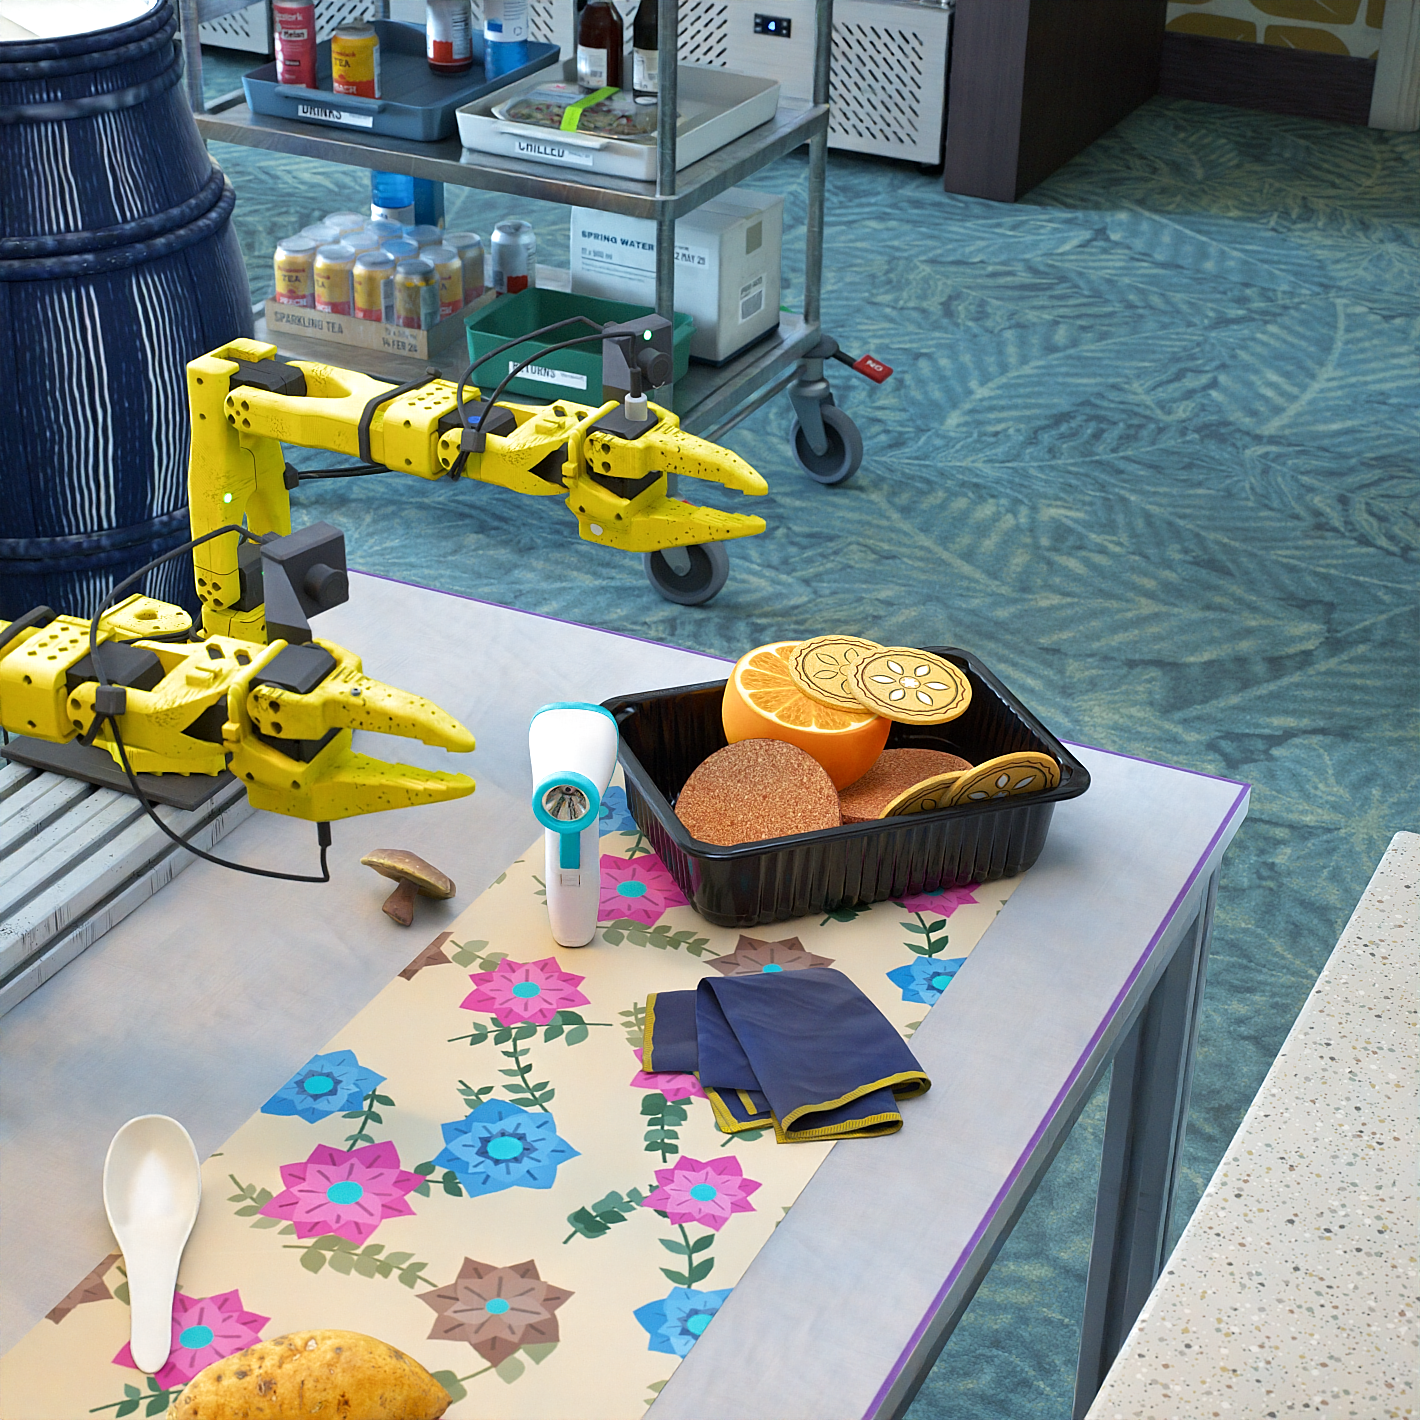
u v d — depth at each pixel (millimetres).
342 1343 1120
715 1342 1199
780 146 3713
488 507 4004
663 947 1474
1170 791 1636
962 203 5320
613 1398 1166
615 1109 1346
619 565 3838
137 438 3224
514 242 3993
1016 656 3615
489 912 1501
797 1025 1381
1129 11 5705
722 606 3729
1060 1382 2387
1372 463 4216
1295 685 3557
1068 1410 2356
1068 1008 1432
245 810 1579
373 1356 1119
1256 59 5893
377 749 1662
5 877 1450
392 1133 1325
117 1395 1161
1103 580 3826
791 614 3712
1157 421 4350
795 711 1535
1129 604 3760
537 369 3713
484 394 3727
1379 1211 1188
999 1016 1424
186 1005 1418
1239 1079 2788
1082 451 4235
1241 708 3498
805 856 1469
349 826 1581
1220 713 3485
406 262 3860
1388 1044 1299
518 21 3862
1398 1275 1150
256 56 6164
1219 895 3099
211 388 1423
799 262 4993
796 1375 1181
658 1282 1232
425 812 1596
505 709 1710
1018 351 4613
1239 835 3218
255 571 1491
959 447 4240
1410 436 4316
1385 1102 1258
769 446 4228
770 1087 1336
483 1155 1311
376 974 1447
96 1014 1409
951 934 1491
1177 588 3808
